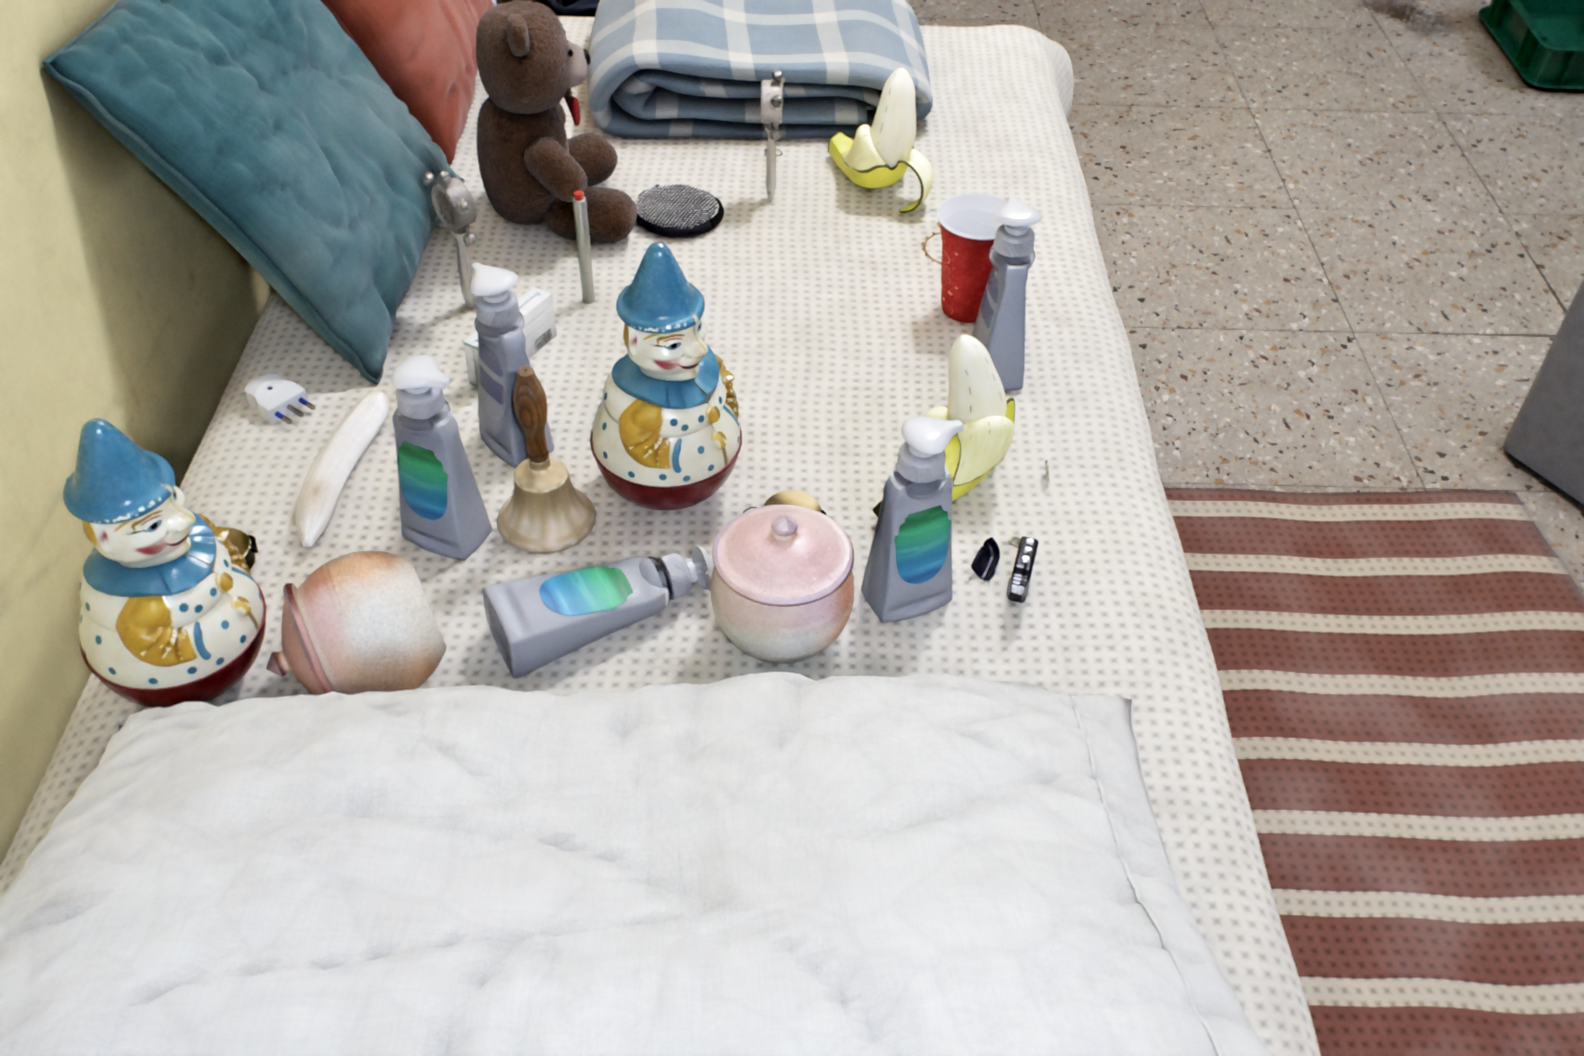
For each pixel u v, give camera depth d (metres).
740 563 1.043
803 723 0.856
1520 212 2.749
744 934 0.702
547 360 1.364
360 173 1.355
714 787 0.816
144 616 0.955
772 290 1.457
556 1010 0.669
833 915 0.710
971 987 0.671
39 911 0.713
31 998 0.668
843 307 1.438
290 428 1.283
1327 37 3.286
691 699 0.896
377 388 1.328
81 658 1.215
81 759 1.023
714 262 1.491
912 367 1.369
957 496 1.221
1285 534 2.074
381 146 1.401
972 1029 0.659
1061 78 1.975
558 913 0.729
